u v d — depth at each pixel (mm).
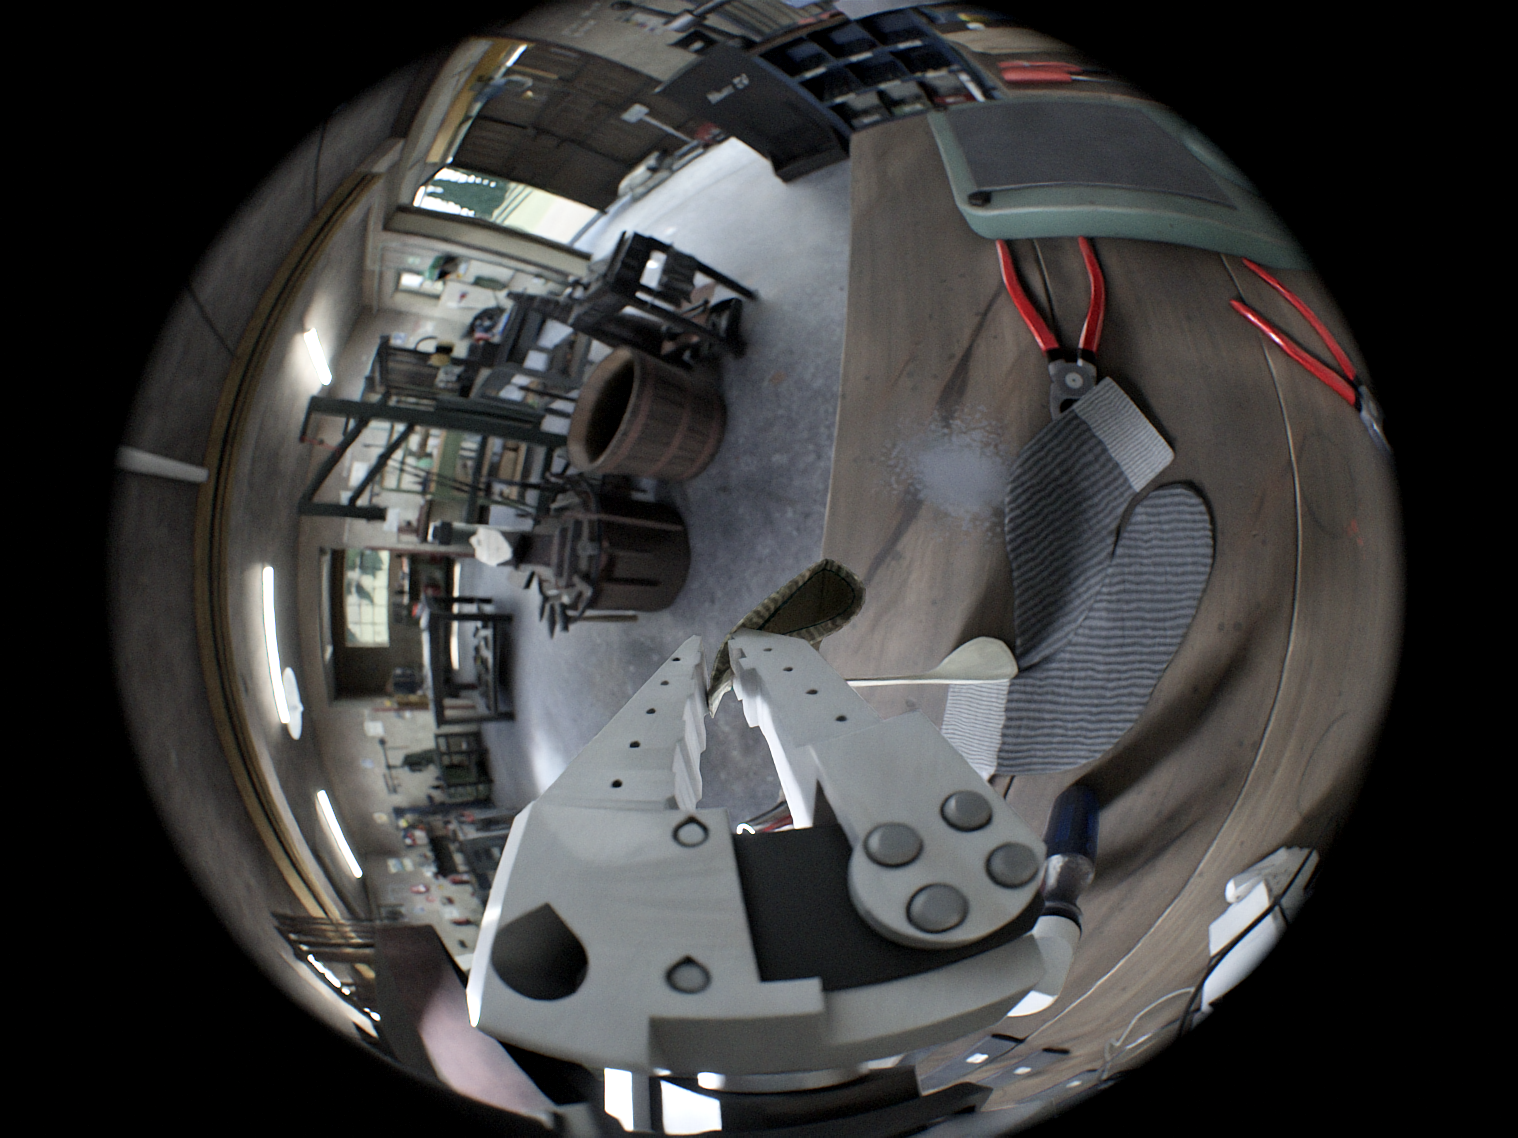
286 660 2337
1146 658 152
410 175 1634
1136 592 158
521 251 2778
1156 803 131
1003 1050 104
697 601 1736
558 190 2859
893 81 603
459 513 4565
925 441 253
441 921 2772
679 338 1642
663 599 1792
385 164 693
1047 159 118
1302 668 71
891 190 253
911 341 257
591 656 2348
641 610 1834
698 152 2199
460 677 5768
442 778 4110
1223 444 117
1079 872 99
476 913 3237
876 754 50
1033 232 171
